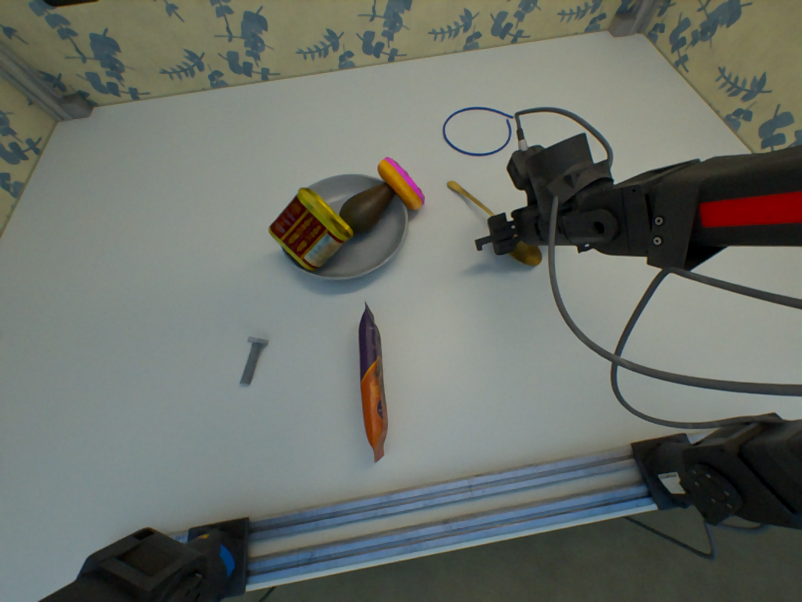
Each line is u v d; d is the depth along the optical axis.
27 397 0.446
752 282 0.470
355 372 0.440
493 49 0.761
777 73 0.526
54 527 0.376
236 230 0.558
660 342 0.438
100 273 0.532
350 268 0.496
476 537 0.337
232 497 0.381
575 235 0.294
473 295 0.482
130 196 0.606
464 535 0.339
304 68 0.736
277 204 0.580
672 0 0.677
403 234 0.481
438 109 0.674
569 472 0.359
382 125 0.661
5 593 0.351
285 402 0.427
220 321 0.483
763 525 0.292
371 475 0.385
